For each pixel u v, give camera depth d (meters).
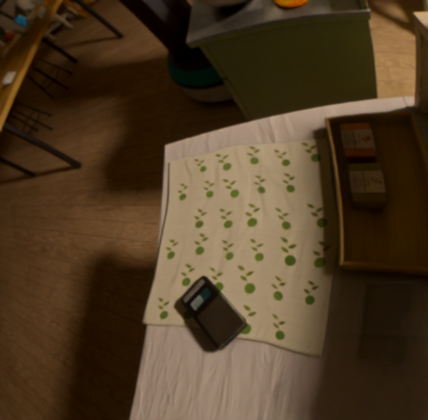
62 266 2.028
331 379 0.284
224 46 0.494
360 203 0.263
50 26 3.198
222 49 0.507
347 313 0.284
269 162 0.409
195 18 0.502
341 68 0.349
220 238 0.472
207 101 1.237
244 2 0.379
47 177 2.472
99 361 1.584
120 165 1.772
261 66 0.498
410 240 0.209
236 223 0.451
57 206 2.242
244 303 0.418
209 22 0.467
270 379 0.358
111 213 1.753
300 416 0.305
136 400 0.541
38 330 2.095
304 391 0.311
